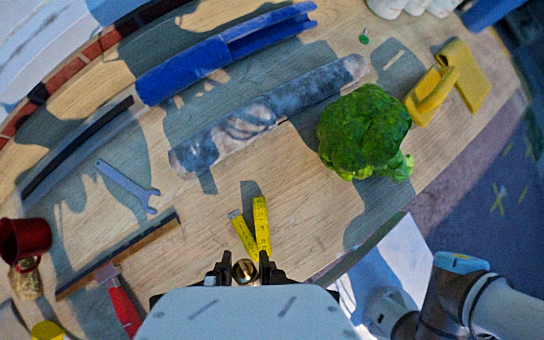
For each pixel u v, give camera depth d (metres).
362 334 0.364
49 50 0.144
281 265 0.302
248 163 0.310
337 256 0.308
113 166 0.297
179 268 0.293
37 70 0.150
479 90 0.348
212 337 0.061
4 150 0.207
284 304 0.086
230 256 0.165
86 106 0.278
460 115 0.345
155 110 0.308
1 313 0.235
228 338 0.061
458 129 0.341
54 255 0.277
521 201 1.243
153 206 0.297
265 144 0.314
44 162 0.287
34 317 0.259
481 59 0.368
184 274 0.292
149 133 0.304
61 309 0.268
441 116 0.340
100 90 0.272
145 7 0.219
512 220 1.218
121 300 0.256
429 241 1.147
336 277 0.377
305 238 0.307
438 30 0.362
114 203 0.293
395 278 0.376
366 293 0.371
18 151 0.229
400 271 0.378
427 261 0.383
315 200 0.312
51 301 0.268
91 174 0.293
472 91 0.345
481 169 1.220
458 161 1.205
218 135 0.254
